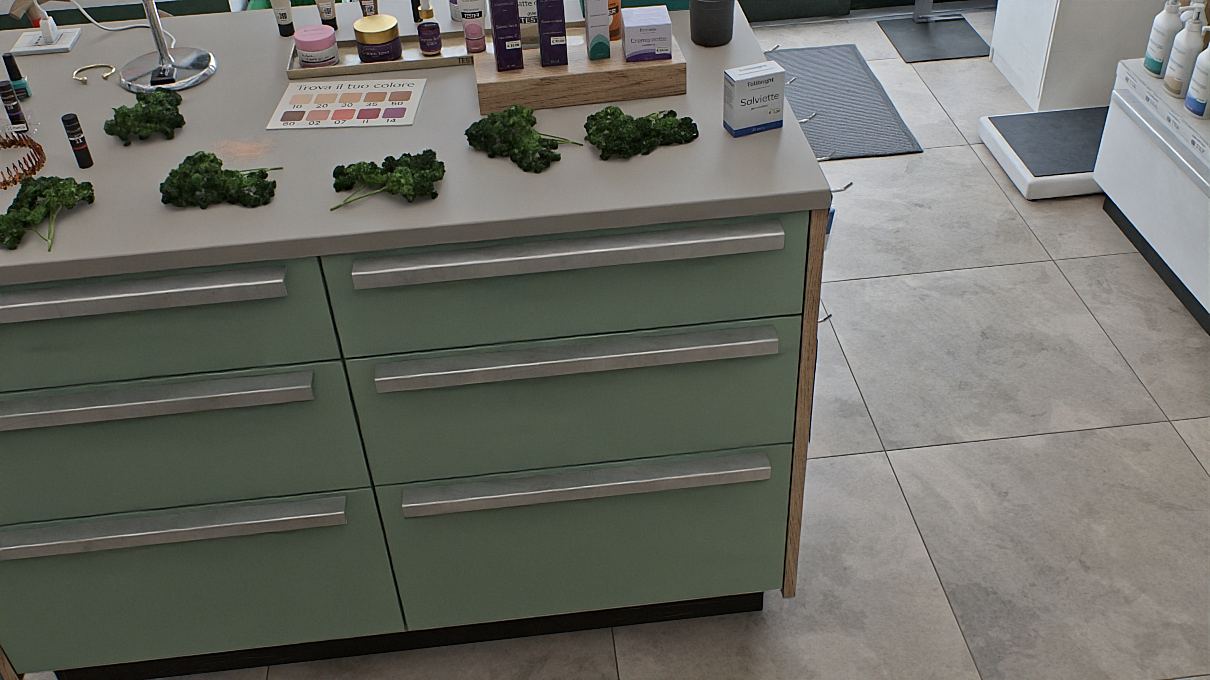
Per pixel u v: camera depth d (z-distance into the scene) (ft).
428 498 5.626
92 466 5.383
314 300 4.953
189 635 6.159
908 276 9.411
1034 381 8.337
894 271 9.473
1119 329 8.760
